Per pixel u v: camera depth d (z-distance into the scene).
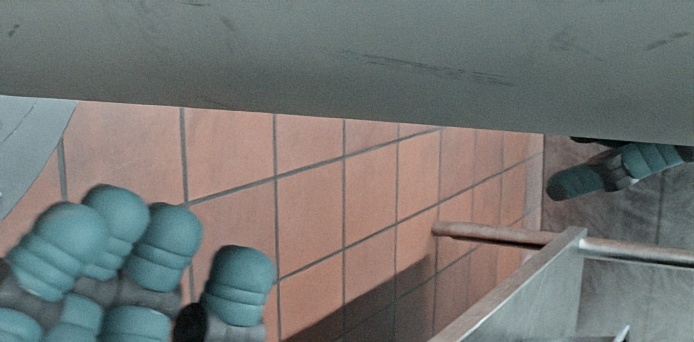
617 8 0.144
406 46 0.174
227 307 0.169
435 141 1.386
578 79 0.164
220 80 0.214
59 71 0.242
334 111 0.220
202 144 0.868
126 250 0.149
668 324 1.856
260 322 0.175
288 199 1.025
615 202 1.822
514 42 0.161
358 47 0.180
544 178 1.888
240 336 0.170
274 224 1.005
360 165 1.172
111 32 0.211
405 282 1.361
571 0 0.147
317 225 1.093
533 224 1.957
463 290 1.605
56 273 0.123
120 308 0.158
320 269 1.115
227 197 0.918
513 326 1.047
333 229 1.131
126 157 0.774
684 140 0.181
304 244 1.071
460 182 1.509
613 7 0.144
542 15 0.153
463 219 1.548
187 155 0.850
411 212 1.342
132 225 0.147
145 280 0.161
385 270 1.289
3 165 0.593
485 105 0.187
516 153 1.768
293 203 1.036
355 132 1.147
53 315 0.125
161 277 0.162
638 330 1.900
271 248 1.007
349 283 1.192
